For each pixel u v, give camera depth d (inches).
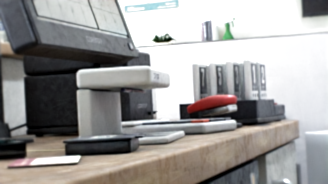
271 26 217.13
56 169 22.43
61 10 40.50
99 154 28.59
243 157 40.41
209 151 33.15
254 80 56.51
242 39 99.96
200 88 57.11
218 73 57.12
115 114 40.05
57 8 40.07
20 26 36.75
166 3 225.56
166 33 220.48
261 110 56.13
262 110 56.42
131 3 228.57
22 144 28.92
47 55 39.56
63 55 41.01
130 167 23.26
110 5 48.88
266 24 217.52
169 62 102.70
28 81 54.54
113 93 39.83
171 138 35.36
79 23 42.30
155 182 25.53
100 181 20.83
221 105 50.86
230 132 43.98
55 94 53.97
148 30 227.22
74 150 28.61
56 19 39.45
